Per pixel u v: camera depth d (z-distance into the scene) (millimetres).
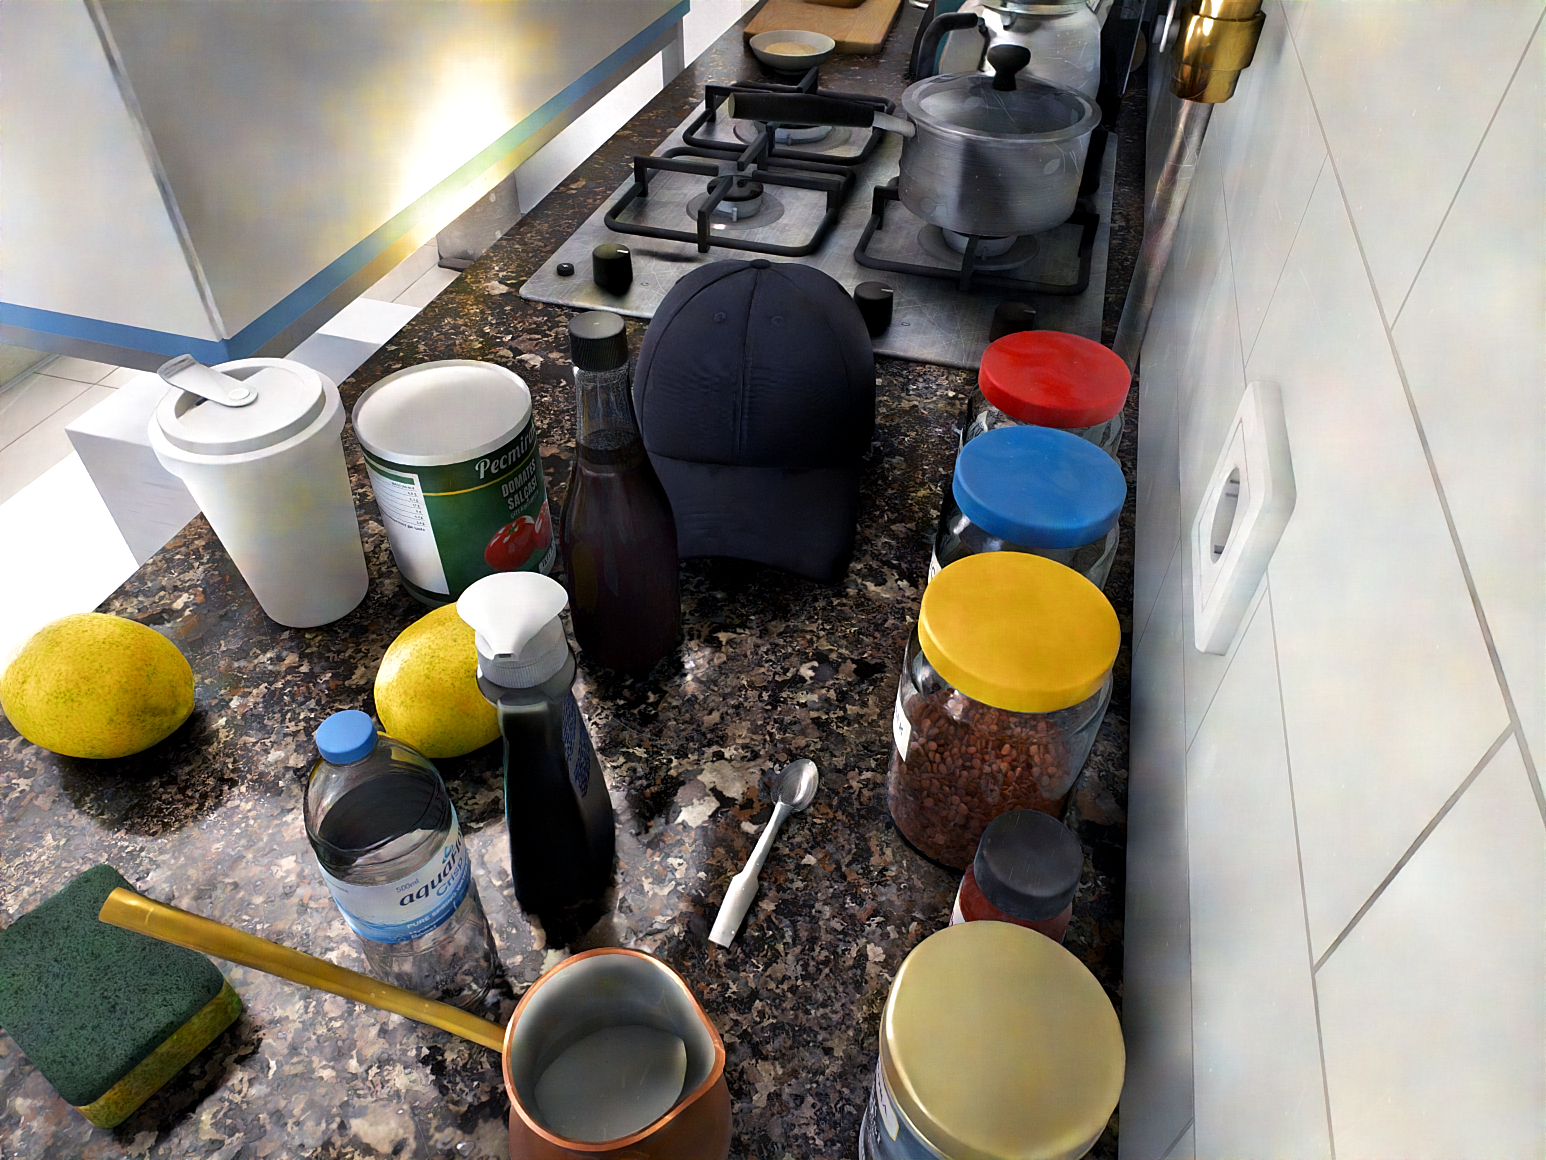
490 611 384
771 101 852
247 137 838
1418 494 255
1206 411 539
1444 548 235
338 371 1557
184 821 516
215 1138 410
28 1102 418
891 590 650
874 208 1009
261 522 546
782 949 473
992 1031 329
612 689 586
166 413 526
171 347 888
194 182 795
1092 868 507
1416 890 216
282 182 886
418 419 579
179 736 555
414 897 369
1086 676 413
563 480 726
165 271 824
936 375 838
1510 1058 173
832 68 1412
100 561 1655
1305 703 304
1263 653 355
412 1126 414
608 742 558
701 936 477
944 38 1270
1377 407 295
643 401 683
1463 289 253
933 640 427
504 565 615
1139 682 572
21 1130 410
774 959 469
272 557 565
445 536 587
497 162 1247
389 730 514
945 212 918
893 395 815
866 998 457
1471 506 226
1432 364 263
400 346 855
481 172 1198
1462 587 223
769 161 1113
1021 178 882
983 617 437
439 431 571
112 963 429
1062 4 1011
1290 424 379
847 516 673
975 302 918
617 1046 435
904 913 487
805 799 530
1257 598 376
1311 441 350
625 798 532
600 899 489
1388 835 234
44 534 1700
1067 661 418
